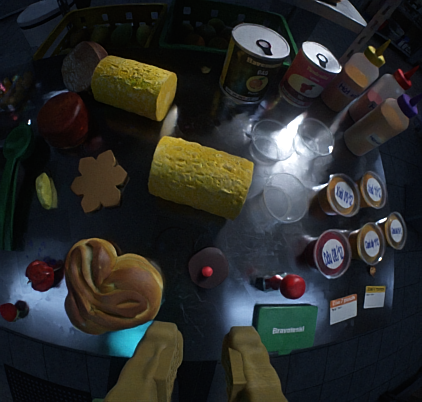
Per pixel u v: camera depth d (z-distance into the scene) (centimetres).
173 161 24.1
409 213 133.6
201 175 24.4
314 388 101.5
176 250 30.1
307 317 29.4
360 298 33.0
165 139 25.2
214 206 26.1
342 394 102.3
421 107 194.6
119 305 23.0
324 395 101.0
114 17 58.5
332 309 31.6
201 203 26.1
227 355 8.3
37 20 50.8
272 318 28.6
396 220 33.2
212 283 29.1
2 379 69.5
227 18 63.1
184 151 24.6
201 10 59.5
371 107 35.2
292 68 32.9
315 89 33.3
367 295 33.2
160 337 8.7
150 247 29.6
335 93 36.6
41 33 58.8
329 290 32.3
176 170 24.1
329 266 28.9
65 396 78.7
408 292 126.7
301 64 30.3
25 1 17.9
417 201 127.5
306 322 29.2
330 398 100.8
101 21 59.2
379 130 30.1
